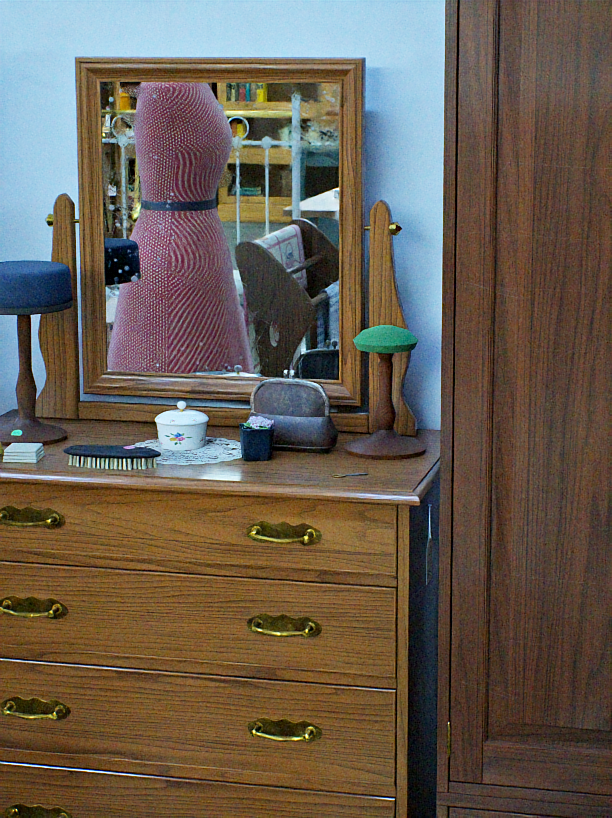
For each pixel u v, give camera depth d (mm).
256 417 3405
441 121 3562
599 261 2943
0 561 3383
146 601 3330
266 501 3243
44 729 3423
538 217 2952
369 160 3607
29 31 3714
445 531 3080
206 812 3380
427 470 3310
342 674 3272
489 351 3008
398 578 3215
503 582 3079
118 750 3397
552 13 2889
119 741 3393
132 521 3307
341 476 3261
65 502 3330
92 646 3370
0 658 3418
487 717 3129
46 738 3426
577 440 3004
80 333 3808
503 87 2933
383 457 3385
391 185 3606
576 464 3011
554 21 2890
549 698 3095
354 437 3563
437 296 3626
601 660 3062
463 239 2984
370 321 3544
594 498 3015
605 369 2972
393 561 3211
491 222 2969
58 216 3647
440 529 3082
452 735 3144
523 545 3056
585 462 3007
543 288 2971
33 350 3839
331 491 3197
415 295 3636
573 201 2935
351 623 3249
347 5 3561
